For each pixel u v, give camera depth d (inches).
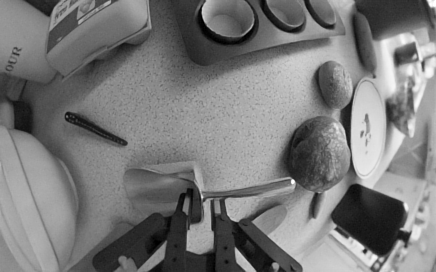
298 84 6.70
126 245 2.22
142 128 6.01
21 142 2.30
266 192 4.32
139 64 5.87
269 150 6.64
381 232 3.37
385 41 7.99
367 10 6.26
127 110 5.90
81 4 2.86
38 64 3.54
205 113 6.28
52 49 2.80
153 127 6.07
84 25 3.00
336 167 4.52
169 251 2.28
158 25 5.87
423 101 25.56
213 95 6.29
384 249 2.66
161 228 3.22
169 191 6.09
